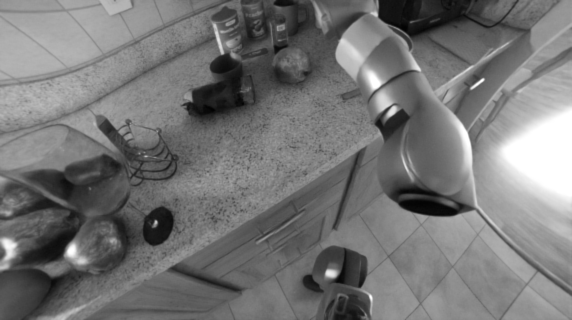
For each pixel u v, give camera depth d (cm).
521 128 155.0
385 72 18.3
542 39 67.0
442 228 118.2
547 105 167.7
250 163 42.0
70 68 51.3
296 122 46.8
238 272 68.7
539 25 66.4
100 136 49.8
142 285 40.0
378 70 18.7
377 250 116.0
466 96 92.2
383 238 119.3
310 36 66.4
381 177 20.2
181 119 50.0
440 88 51.5
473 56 58.1
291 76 51.4
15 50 45.7
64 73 51.2
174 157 39.0
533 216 115.8
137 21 53.7
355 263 49.5
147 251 33.4
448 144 14.9
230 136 45.9
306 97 50.8
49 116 54.6
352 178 70.1
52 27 45.5
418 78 17.4
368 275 109.4
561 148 142.0
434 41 63.8
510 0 68.0
